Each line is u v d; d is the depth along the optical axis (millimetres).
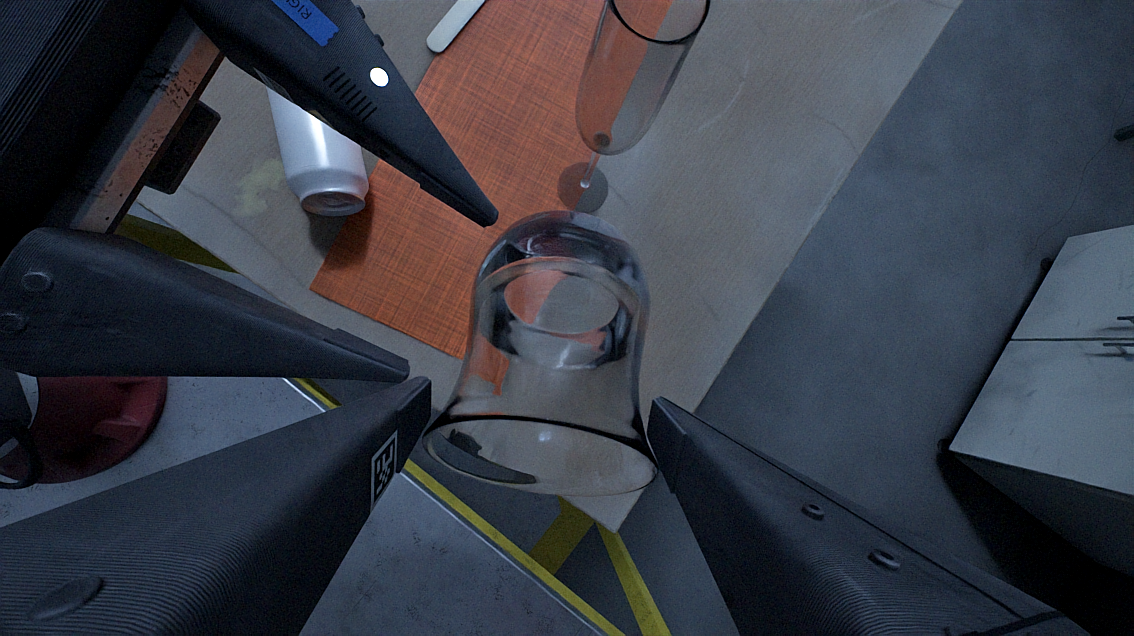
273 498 53
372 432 78
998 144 1460
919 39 441
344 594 426
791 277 1341
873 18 436
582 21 397
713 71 411
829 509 64
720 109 410
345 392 929
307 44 89
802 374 1324
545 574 486
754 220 407
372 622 427
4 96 69
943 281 1403
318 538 60
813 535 56
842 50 429
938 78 1449
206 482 54
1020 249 1444
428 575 436
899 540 57
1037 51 1502
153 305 86
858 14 434
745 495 68
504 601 443
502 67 385
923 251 1401
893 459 1342
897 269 1386
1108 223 1492
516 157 382
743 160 409
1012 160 1463
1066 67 1512
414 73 377
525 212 379
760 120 414
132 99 86
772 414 1305
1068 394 1100
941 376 1380
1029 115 1482
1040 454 1071
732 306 399
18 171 75
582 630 451
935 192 1420
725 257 401
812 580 50
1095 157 1503
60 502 403
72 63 74
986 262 1426
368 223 363
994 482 1261
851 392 1340
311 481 58
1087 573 1373
